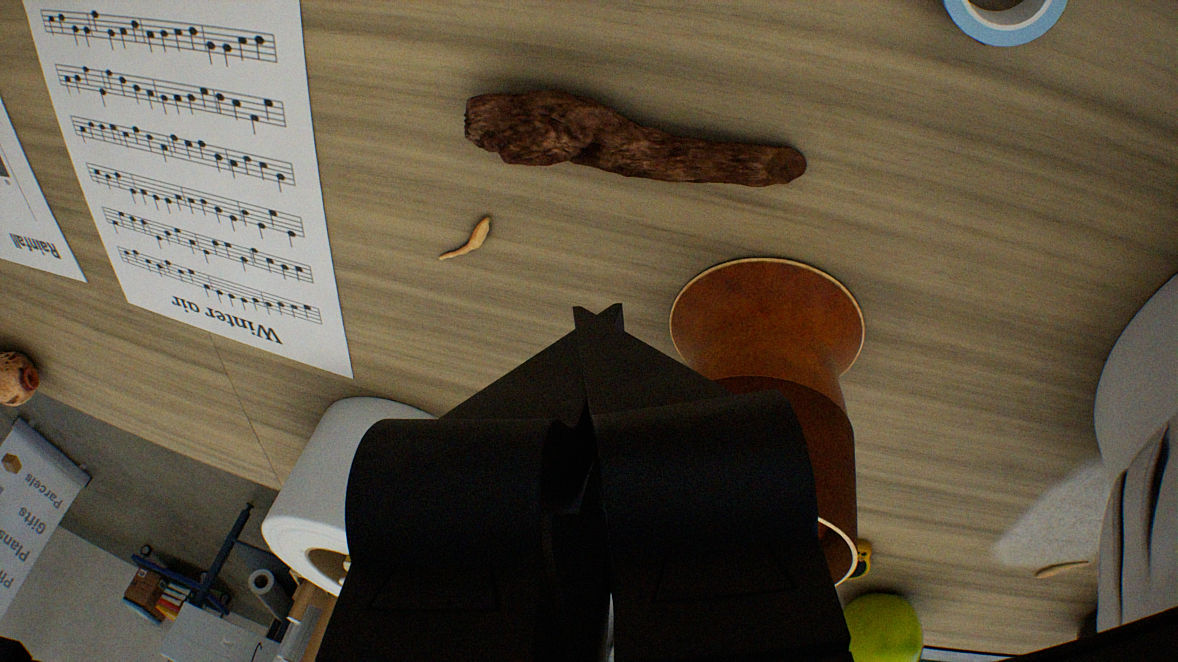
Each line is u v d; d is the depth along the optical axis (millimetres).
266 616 4743
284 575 3141
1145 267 266
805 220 301
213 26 296
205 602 4542
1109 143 235
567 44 270
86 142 371
